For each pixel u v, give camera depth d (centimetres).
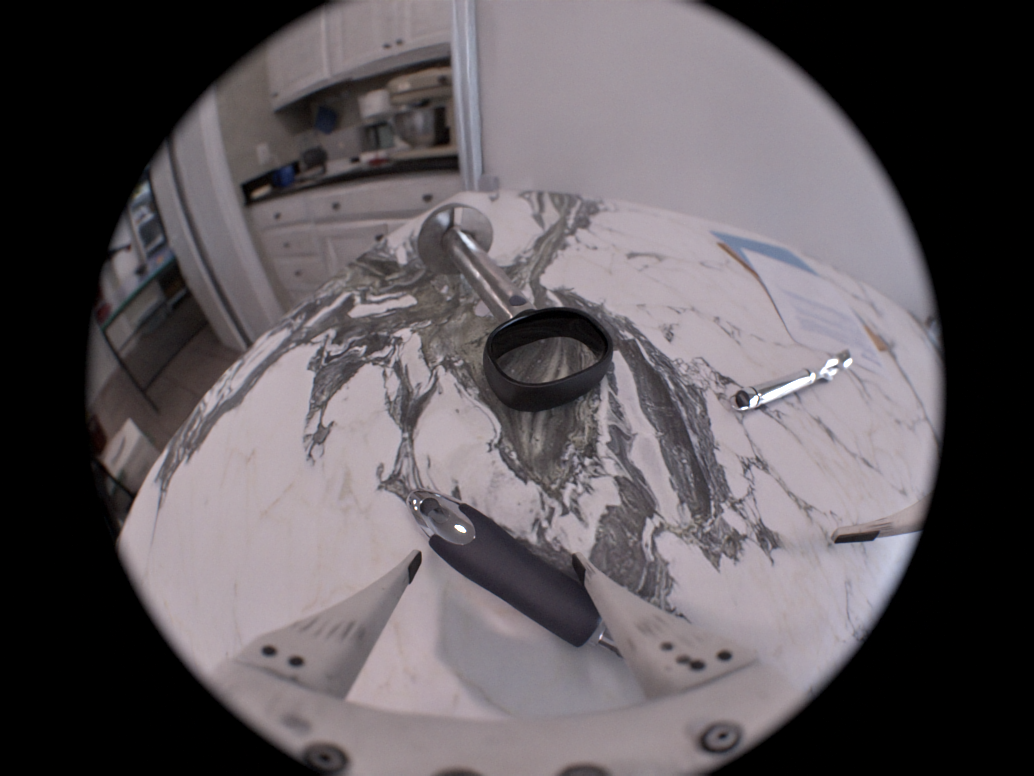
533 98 50.5
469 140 57.7
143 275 119.4
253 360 27.7
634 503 17.7
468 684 11.3
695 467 19.1
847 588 11.1
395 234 48.9
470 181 65.0
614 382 24.5
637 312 31.1
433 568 15.4
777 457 19.0
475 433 21.5
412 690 10.8
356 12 59.3
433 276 37.0
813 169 38.2
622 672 11.4
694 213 58.1
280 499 17.6
